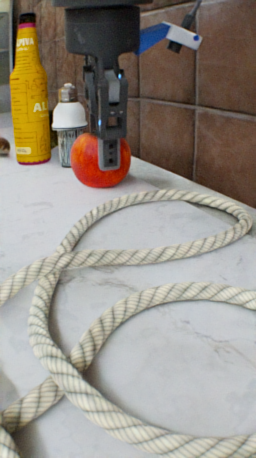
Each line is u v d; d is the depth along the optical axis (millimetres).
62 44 885
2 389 151
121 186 418
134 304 200
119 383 158
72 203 370
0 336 186
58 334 190
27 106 479
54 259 223
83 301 218
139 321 200
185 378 160
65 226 319
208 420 136
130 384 157
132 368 167
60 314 206
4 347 178
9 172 487
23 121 487
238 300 205
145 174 472
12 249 280
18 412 129
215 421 135
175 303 215
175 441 116
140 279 240
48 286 215
